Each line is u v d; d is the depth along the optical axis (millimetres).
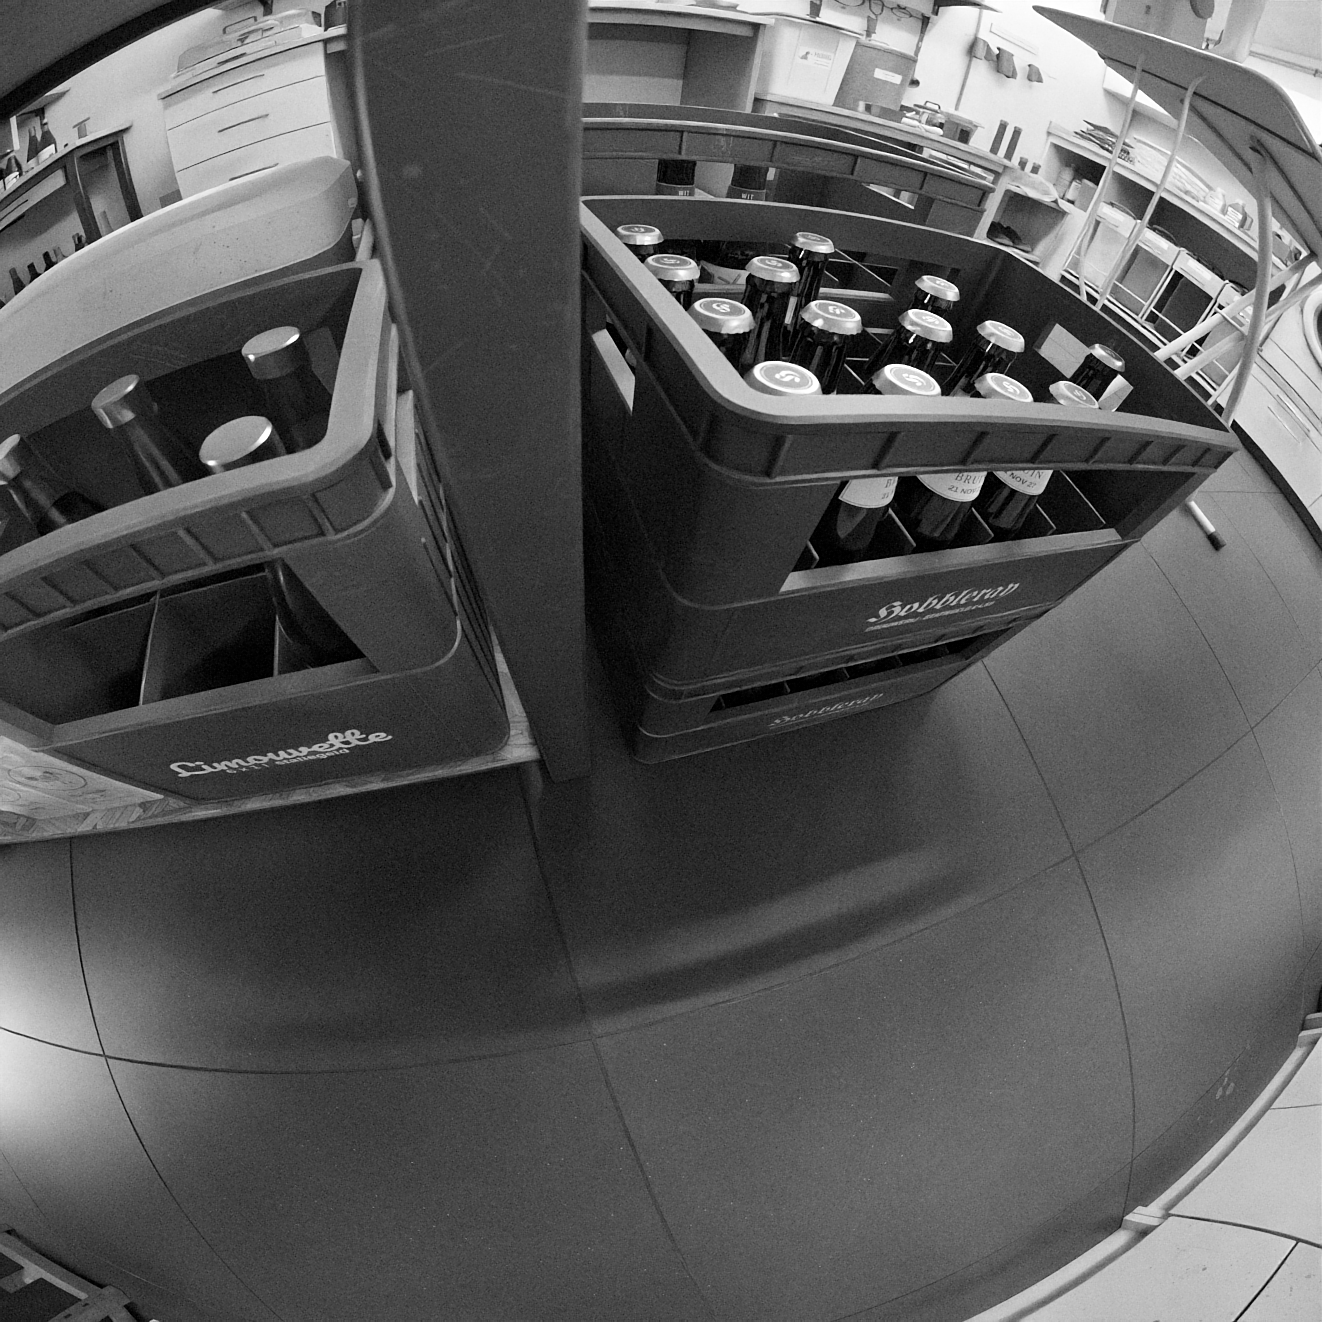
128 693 329
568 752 444
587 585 581
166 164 825
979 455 191
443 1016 435
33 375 229
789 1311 237
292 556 161
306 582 175
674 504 224
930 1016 450
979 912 506
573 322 107
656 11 604
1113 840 546
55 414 200
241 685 244
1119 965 464
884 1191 343
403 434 241
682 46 961
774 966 478
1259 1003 388
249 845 497
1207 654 709
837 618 314
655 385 202
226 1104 347
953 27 642
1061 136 1105
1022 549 296
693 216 293
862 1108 401
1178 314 1279
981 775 585
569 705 338
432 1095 393
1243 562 864
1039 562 314
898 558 282
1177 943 470
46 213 647
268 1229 254
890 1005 457
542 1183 352
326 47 496
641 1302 259
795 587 267
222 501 129
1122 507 334
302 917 468
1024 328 356
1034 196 1318
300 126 724
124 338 187
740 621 284
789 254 455
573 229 86
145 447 351
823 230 314
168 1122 312
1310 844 523
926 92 1101
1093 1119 355
